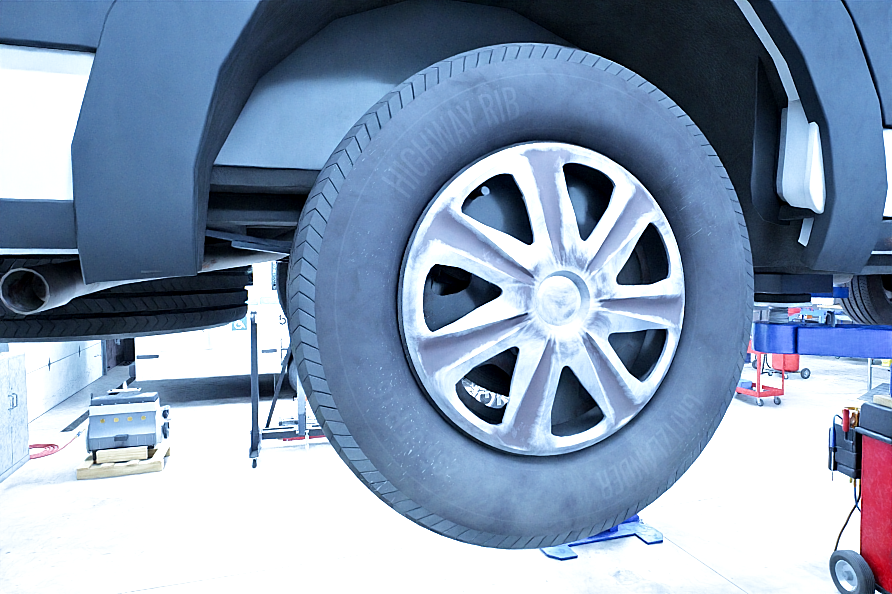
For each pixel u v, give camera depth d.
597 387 0.792
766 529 3.990
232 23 0.591
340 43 1.036
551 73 0.754
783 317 1.216
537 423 0.772
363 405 0.694
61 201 0.577
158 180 0.589
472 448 0.761
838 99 0.849
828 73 0.840
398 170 0.694
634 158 0.813
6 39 0.539
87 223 0.580
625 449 0.821
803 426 6.531
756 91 0.923
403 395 0.712
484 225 0.738
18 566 3.565
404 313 0.723
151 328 1.234
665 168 0.815
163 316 1.246
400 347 0.734
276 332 7.855
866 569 3.055
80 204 0.573
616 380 0.808
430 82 0.716
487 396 7.689
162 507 4.434
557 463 0.802
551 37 1.164
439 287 0.828
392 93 0.711
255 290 7.748
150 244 0.604
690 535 3.909
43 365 7.364
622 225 0.804
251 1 0.595
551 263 0.759
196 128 0.591
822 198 0.884
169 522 4.170
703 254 0.845
